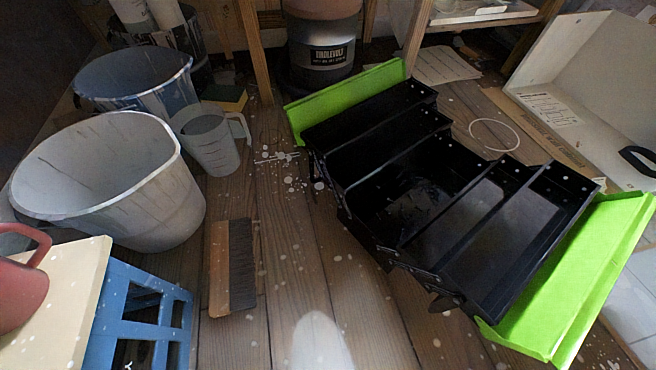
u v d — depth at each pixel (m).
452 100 0.988
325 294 0.551
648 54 0.764
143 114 0.529
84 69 0.638
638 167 0.753
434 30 0.844
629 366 0.481
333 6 0.770
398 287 0.562
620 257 0.371
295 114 0.587
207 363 0.475
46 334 0.248
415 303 0.543
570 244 0.449
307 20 0.803
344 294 0.552
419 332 0.510
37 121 0.713
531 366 0.480
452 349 0.494
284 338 0.501
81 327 0.254
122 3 0.700
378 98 0.683
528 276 0.383
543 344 0.320
